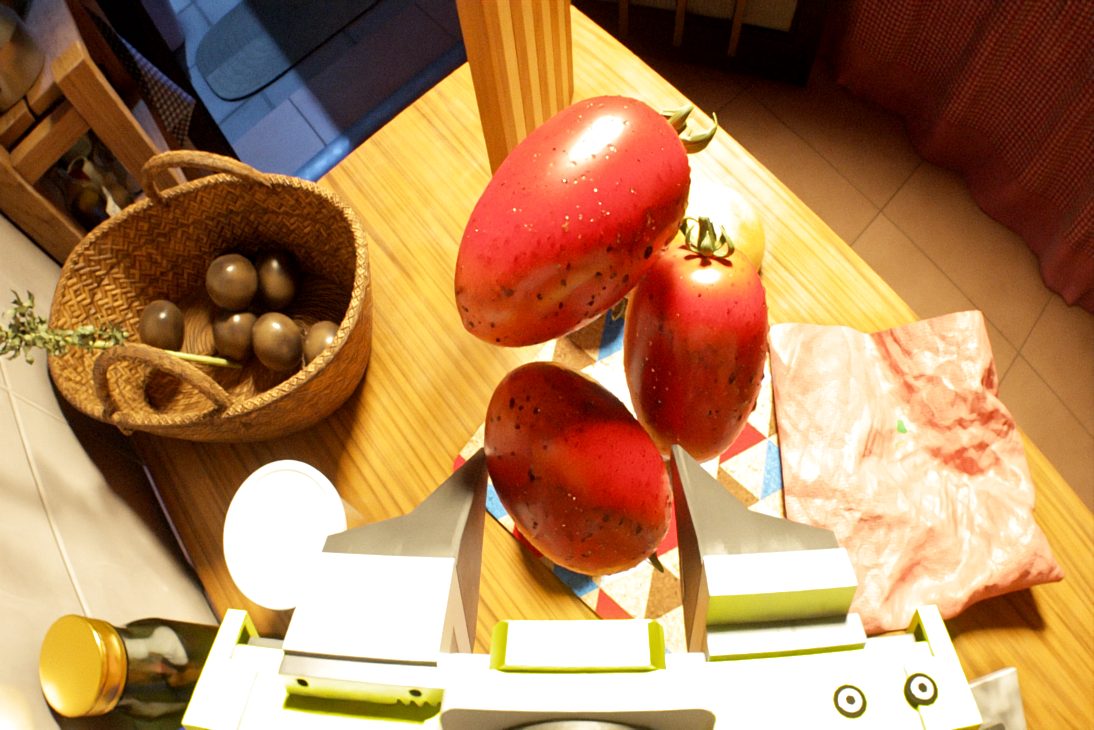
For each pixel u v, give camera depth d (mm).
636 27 1595
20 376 448
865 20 1446
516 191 169
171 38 1823
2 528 322
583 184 166
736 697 136
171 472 570
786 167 1544
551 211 164
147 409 572
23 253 583
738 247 559
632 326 220
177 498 561
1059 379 1310
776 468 537
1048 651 463
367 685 132
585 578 517
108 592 398
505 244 166
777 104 1614
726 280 204
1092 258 1274
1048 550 443
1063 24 1058
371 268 631
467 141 677
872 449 524
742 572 150
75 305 531
